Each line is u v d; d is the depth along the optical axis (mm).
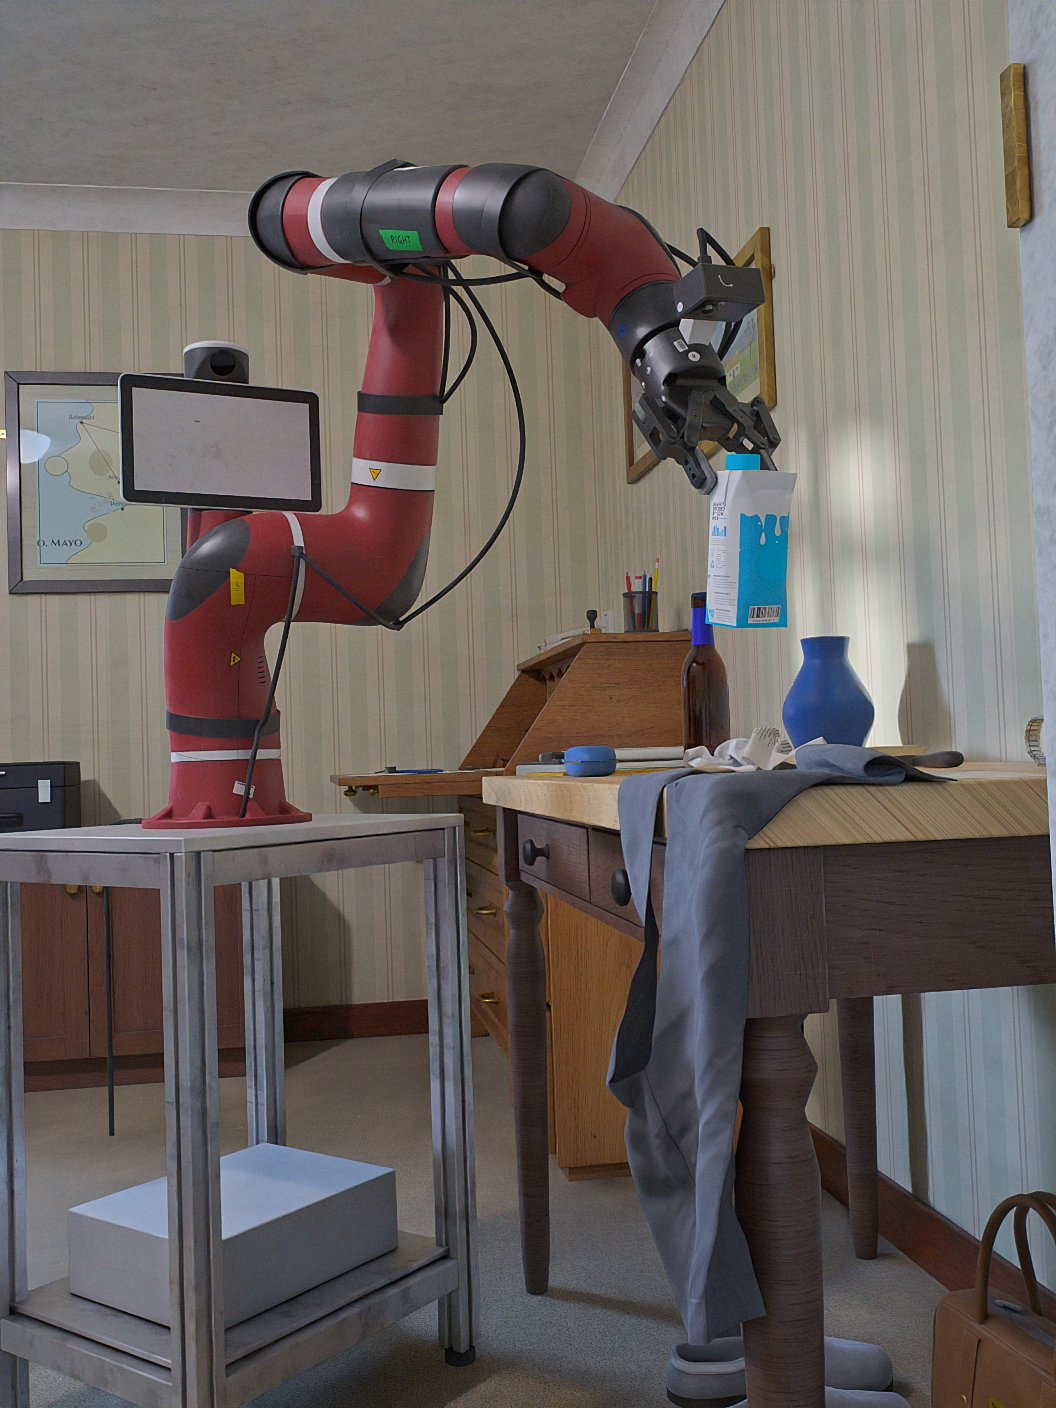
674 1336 1766
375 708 3827
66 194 3691
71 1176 2562
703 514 2957
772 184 2482
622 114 3341
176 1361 1371
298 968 3756
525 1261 1924
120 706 3708
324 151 3514
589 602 3950
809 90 2296
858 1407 1447
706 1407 1561
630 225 1265
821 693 1939
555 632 3928
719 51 2762
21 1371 1579
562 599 3936
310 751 3790
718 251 1194
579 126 3424
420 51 3036
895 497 2010
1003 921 949
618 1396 1606
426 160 3587
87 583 3688
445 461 3896
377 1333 1808
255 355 3817
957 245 1803
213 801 1608
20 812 3267
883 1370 1573
